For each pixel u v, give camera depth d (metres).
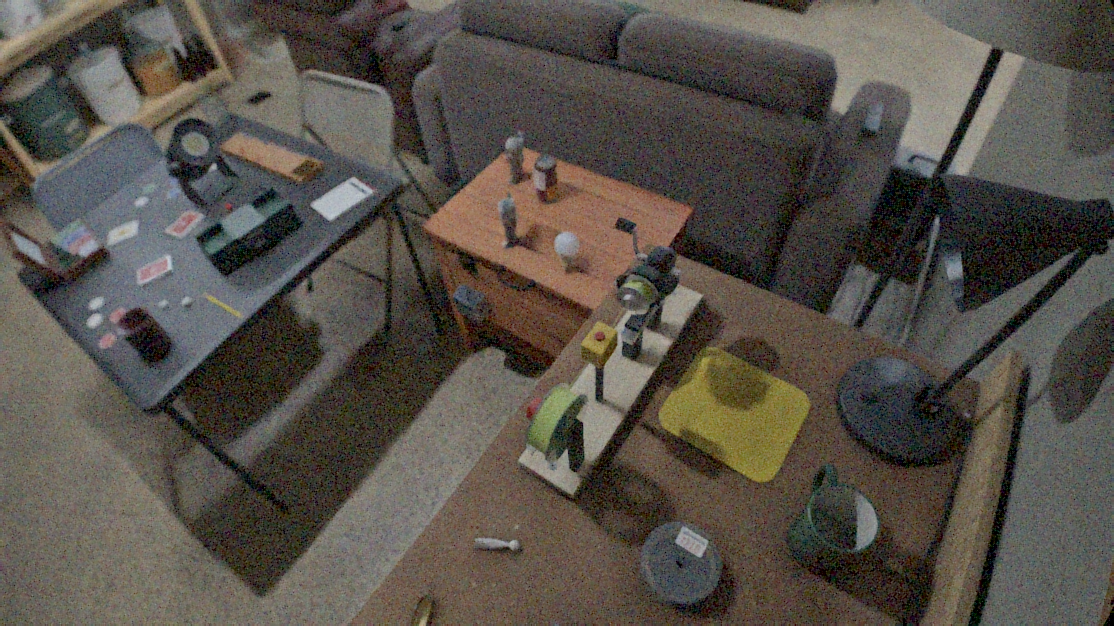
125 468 1.824
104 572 1.591
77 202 1.721
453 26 2.437
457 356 2.007
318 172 1.578
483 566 0.694
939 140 2.563
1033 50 0.612
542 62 1.736
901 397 0.755
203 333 1.235
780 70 1.414
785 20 3.450
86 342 1.253
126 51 3.429
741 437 0.769
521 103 1.829
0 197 2.753
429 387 1.935
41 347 2.225
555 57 1.725
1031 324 0.767
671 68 1.579
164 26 3.301
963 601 0.529
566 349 0.892
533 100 1.789
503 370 1.952
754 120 1.446
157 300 1.318
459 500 0.751
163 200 1.585
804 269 1.618
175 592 1.546
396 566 0.702
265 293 1.298
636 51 1.610
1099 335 0.539
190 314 1.277
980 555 0.555
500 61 1.793
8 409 2.025
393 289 2.245
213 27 3.501
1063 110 0.964
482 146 2.100
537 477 0.762
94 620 1.495
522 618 0.651
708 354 0.860
